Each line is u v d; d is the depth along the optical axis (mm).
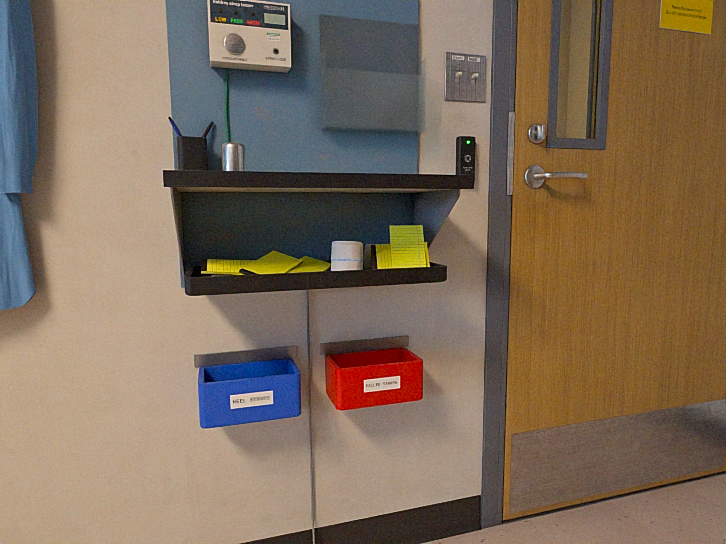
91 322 1058
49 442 1061
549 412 1442
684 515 1475
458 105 1256
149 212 1067
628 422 1539
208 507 1182
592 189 1396
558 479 1481
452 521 1395
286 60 1057
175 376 1124
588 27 3045
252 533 1223
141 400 1107
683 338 1569
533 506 1464
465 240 1307
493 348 1359
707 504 1529
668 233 1500
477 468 1403
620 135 1404
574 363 1449
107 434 1094
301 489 1249
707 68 1471
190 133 1063
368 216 1205
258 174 844
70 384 1060
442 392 1340
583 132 3124
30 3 960
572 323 1430
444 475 1373
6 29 883
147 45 1029
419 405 1323
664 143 1455
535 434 1435
